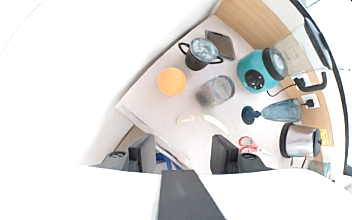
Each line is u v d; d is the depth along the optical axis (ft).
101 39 0.456
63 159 0.908
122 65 0.827
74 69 0.452
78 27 0.296
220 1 1.019
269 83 0.957
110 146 2.786
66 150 0.879
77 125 0.831
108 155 0.208
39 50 0.221
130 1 0.372
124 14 0.426
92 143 1.449
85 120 0.907
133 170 0.215
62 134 0.695
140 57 0.965
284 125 1.361
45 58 0.267
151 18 0.610
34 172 0.531
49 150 0.625
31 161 0.466
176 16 0.804
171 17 0.766
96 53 0.506
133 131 4.033
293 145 1.140
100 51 0.519
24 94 0.261
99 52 0.519
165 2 0.543
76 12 0.234
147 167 0.276
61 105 0.527
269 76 0.900
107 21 0.389
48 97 0.402
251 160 0.168
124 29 0.525
